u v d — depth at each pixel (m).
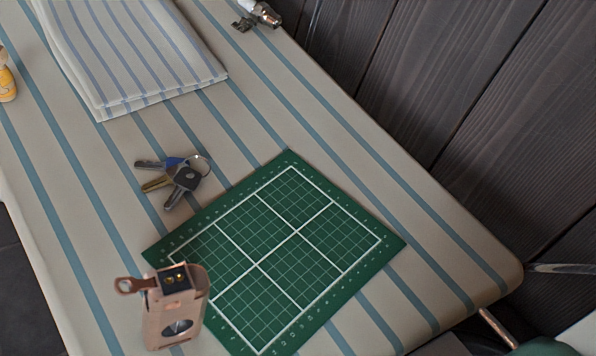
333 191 0.527
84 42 0.619
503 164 0.570
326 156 0.556
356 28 0.679
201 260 0.467
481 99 0.566
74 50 0.608
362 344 0.439
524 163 0.551
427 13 0.587
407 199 0.532
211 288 0.453
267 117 0.583
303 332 0.437
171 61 0.615
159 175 0.522
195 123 0.568
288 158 0.547
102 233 0.477
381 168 0.553
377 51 0.661
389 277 0.478
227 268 0.465
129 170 0.522
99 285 0.448
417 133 0.650
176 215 0.496
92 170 0.518
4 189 0.499
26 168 0.513
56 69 0.598
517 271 0.495
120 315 0.434
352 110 0.601
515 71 0.528
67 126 0.549
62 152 0.528
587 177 0.507
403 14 0.613
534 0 0.496
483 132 0.576
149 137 0.550
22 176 0.507
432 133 0.631
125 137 0.547
